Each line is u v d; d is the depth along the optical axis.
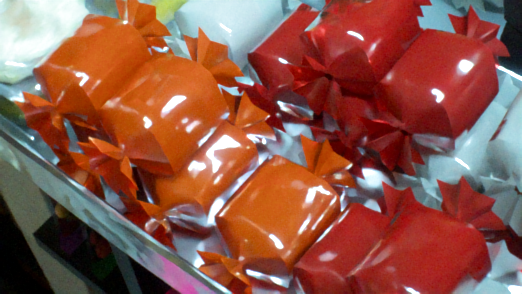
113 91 0.385
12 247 1.268
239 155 0.384
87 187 0.407
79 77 0.374
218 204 0.382
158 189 0.378
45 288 1.469
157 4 0.463
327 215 0.367
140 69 0.384
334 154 0.383
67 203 0.404
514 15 0.416
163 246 0.362
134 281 0.621
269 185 0.370
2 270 1.496
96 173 0.398
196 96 0.370
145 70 0.382
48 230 0.744
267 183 0.370
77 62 0.380
